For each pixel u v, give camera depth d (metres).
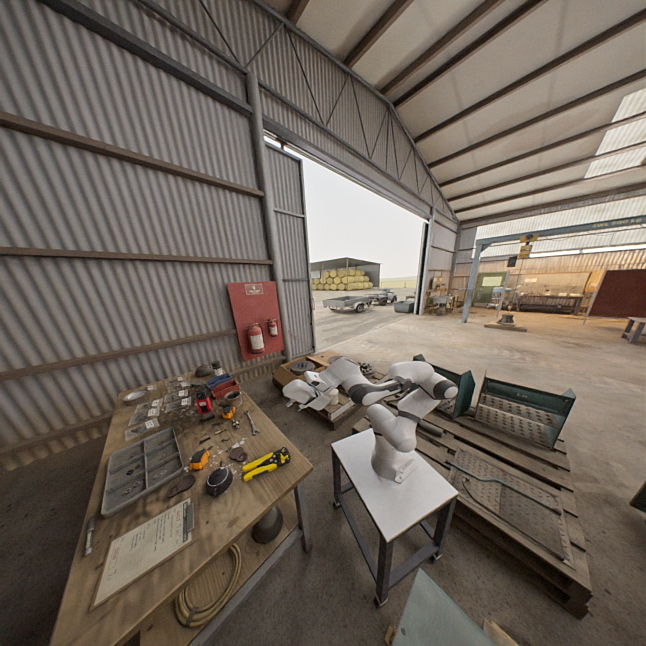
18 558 1.012
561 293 6.329
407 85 3.421
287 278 3.101
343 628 0.772
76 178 1.461
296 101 2.482
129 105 1.560
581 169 4.936
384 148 3.895
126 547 0.574
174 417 1.144
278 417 2.000
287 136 2.439
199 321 2.215
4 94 1.218
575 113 3.638
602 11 2.432
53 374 1.565
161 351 2.034
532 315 6.407
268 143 2.440
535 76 3.105
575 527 0.893
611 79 3.099
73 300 1.566
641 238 5.469
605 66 2.943
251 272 2.520
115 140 1.548
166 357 2.077
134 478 0.771
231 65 1.909
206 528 0.615
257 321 2.585
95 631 0.437
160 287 1.929
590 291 6.254
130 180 1.643
